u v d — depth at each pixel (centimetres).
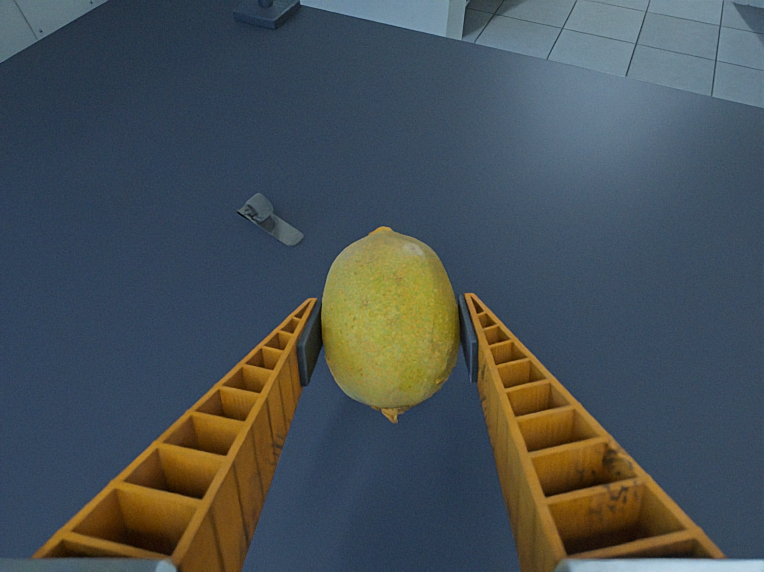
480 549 24.4
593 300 33.4
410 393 13.0
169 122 45.7
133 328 32.3
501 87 48.8
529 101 47.3
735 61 204.8
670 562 5.4
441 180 40.7
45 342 31.7
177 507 7.2
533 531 6.9
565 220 37.8
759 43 213.3
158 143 43.9
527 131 44.5
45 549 6.4
